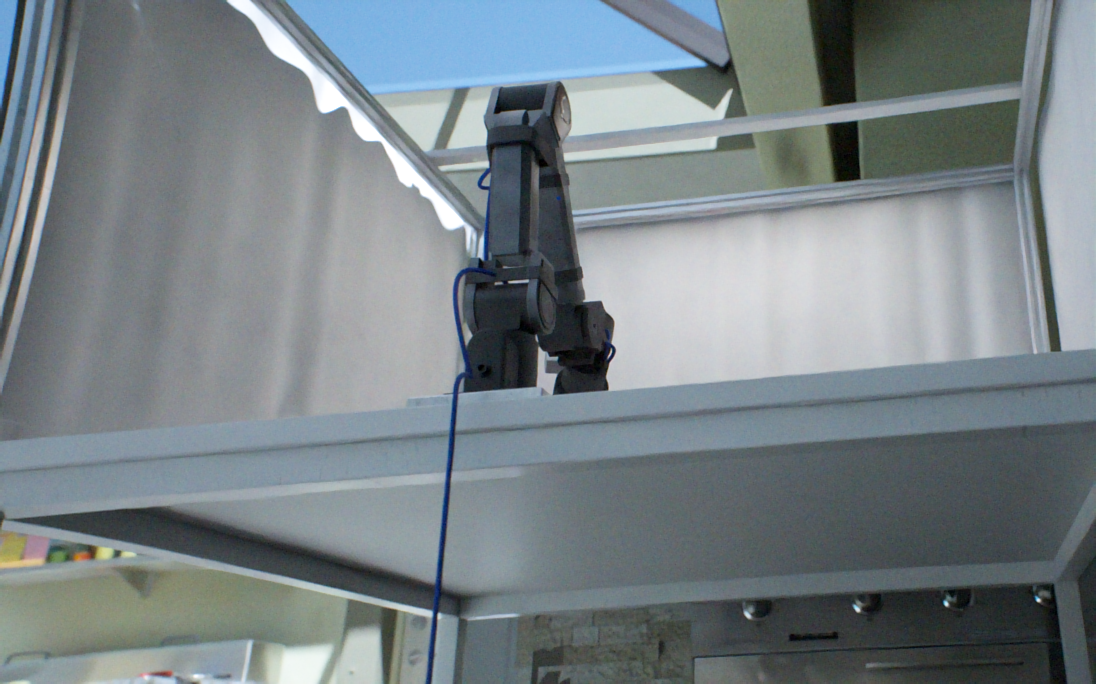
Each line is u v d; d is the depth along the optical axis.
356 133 1.912
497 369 1.059
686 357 2.191
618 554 1.666
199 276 1.475
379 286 1.928
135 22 1.427
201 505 1.247
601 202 4.430
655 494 1.292
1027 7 3.345
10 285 1.163
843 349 2.138
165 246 1.428
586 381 1.370
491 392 1.033
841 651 2.005
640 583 1.955
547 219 1.289
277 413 1.631
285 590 4.213
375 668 4.049
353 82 1.844
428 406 1.025
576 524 1.439
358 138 1.917
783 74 3.215
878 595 1.999
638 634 2.094
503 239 1.147
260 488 1.040
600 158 4.004
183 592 4.259
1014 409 0.943
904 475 1.248
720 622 2.045
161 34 1.478
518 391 1.029
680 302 2.234
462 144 4.094
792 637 2.021
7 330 1.147
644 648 2.073
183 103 1.495
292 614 4.176
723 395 0.981
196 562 1.371
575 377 1.368
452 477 1.031
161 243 1.424
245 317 1.565
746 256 2.247
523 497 1.279
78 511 1.091
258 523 1.348
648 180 4.273
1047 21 1.721
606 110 4.074
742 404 0.975
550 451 1.000
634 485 1.245
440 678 1.970
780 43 3.078
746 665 2.017
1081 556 1.609
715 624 2.045
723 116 4.004
